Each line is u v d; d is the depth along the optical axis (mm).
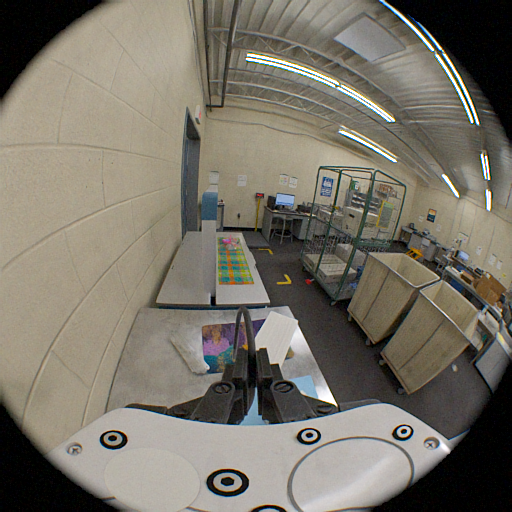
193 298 819
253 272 1110
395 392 764
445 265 3132
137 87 380
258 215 4248
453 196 2741
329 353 1324
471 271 1898
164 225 1151
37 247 163
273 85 2151
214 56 1349
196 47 813
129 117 425
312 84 1853
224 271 1084
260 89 2411
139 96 427
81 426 115
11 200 78
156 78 486
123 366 410
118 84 267
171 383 410
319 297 2144
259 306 857
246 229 4359
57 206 214
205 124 3061
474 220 1902
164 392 374
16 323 79
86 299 329
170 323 648
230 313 755
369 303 1380
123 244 573
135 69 299
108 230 458
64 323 223
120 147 438
